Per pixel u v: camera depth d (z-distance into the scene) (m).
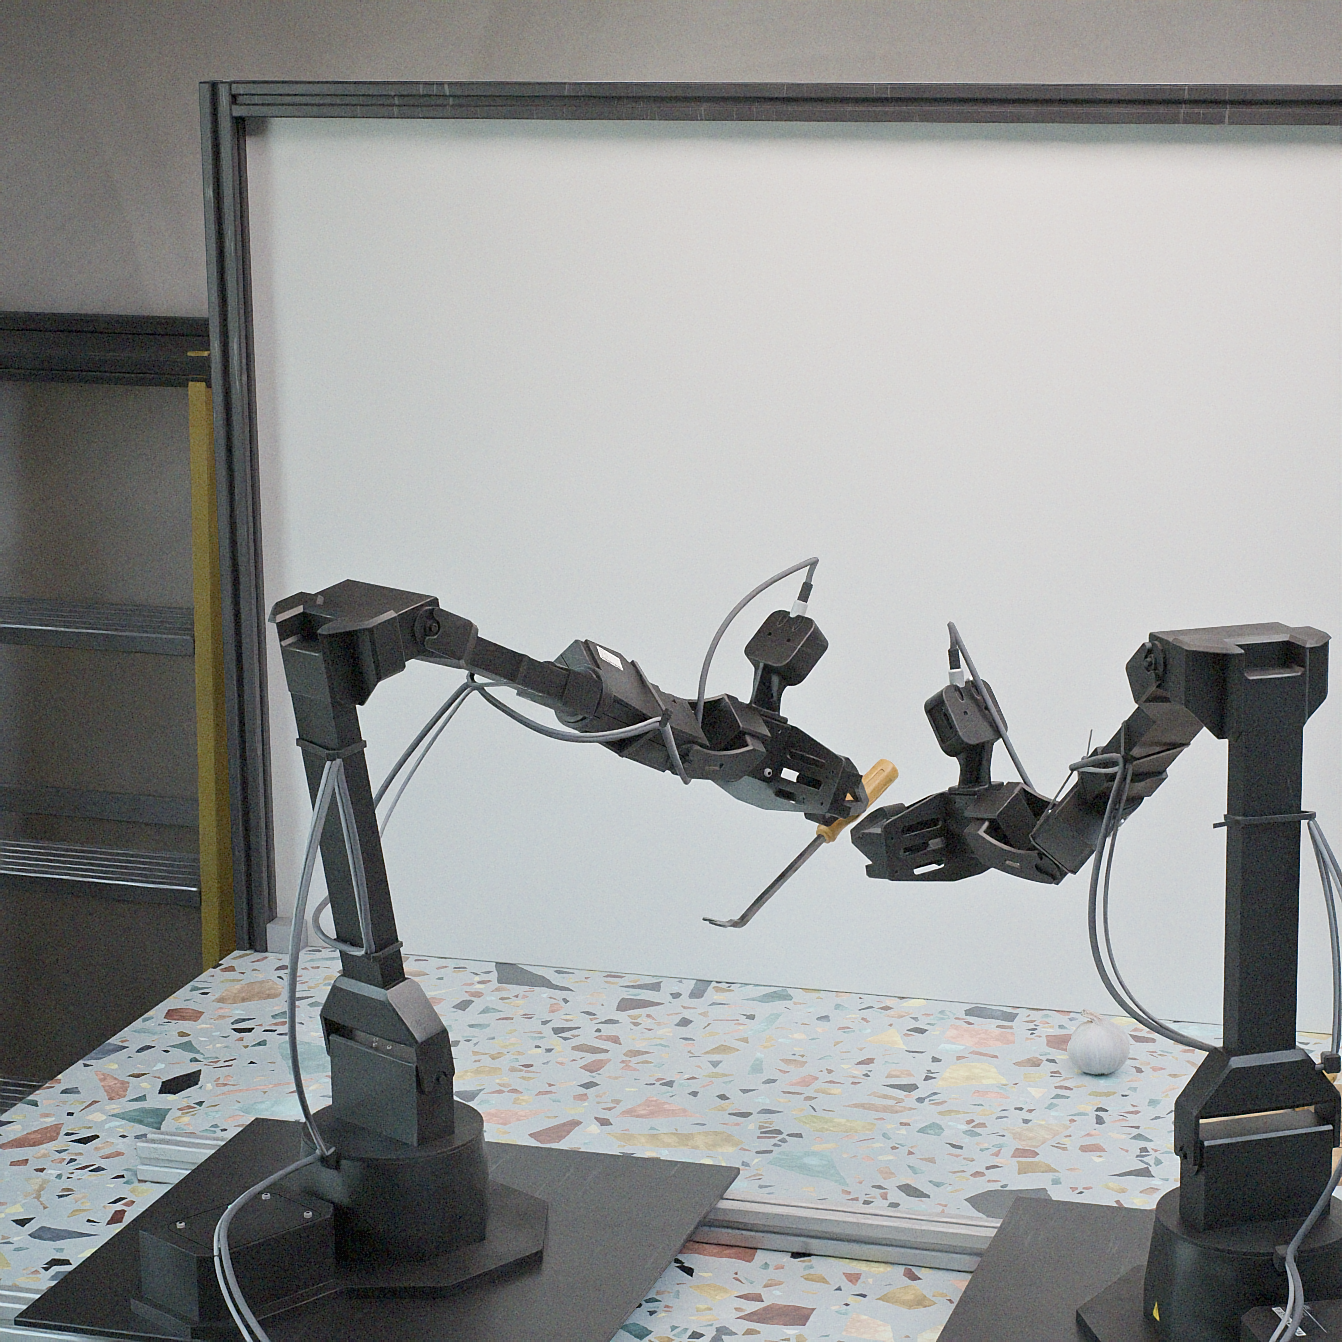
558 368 2.837
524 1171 2.387
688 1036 2.777
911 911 2.850
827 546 2.800
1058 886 2.805
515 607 2.897
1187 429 2.687
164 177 3.512
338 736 2.138
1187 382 2.679
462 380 2.866
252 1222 2.160
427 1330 2.122
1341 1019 2.049
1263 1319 1.993
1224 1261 2.030
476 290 2.844
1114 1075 2.673
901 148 2.707
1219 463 2.686
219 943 3.430
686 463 2.821
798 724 2.843
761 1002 2.861
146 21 3.480
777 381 2.781
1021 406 2.724
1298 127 2.609
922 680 2.801
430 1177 2.200
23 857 3.529
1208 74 3.133
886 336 2.745
